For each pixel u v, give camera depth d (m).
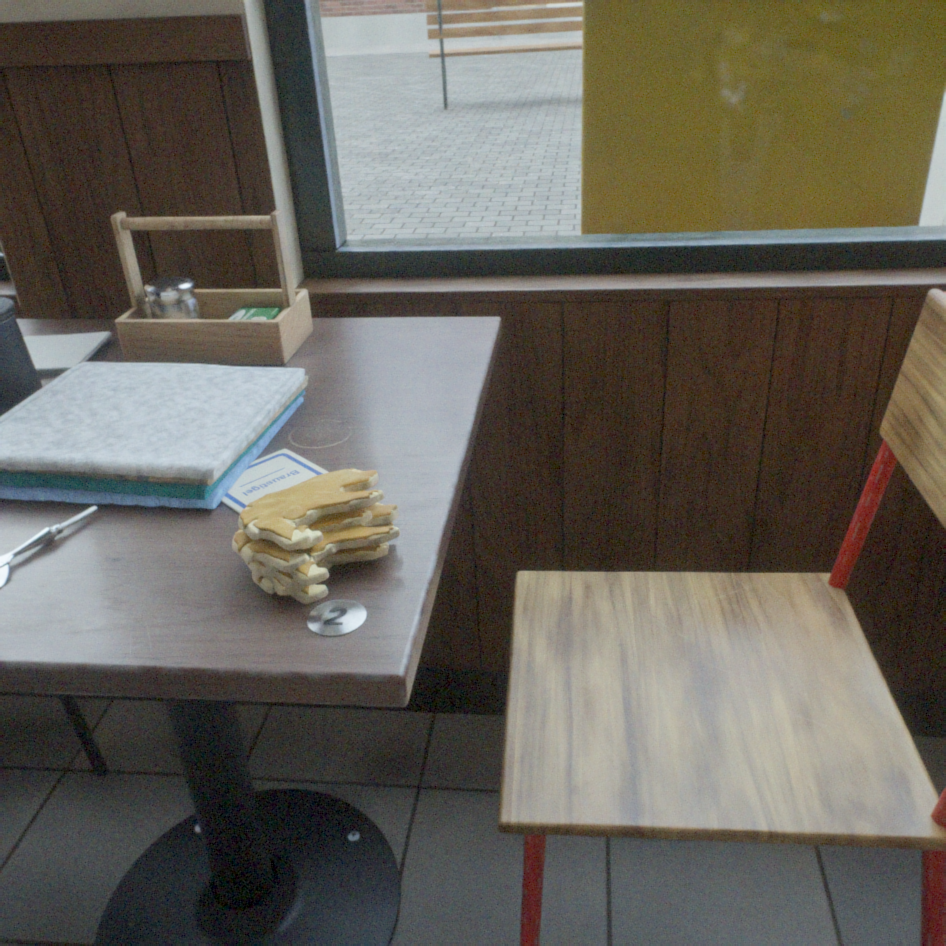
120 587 0.700
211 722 1.092
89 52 1.136
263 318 1.123
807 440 1.292
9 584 0.711
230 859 1.199
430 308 1.259
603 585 1.140
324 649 0.624
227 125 1.171
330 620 0.649
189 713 1.076
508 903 1.290
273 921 1.249
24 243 1.281
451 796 1.459
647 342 1.248
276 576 0.673
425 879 1.330
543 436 1.336
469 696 1.594
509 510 1.404
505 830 0.834
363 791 1.477
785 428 1.287
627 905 1.279
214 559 0.727
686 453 1.323
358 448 0.885
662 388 1.278
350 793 1.475
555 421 1.322
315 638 0.635
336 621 0.648
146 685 0.623
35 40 1.137
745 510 1.358
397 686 0.598
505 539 1.431
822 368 1.239
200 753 1.107
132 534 0.767
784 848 1.348
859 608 1.419
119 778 1.529
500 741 1.556
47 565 0.732
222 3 1.103
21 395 0.968
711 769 0.876
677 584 1.135
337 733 1.591
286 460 0.865
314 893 1.297
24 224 1.267
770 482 1.331
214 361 1.090
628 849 1.358
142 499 0.803
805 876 1.307
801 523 1.358
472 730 1.582
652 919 1.259
